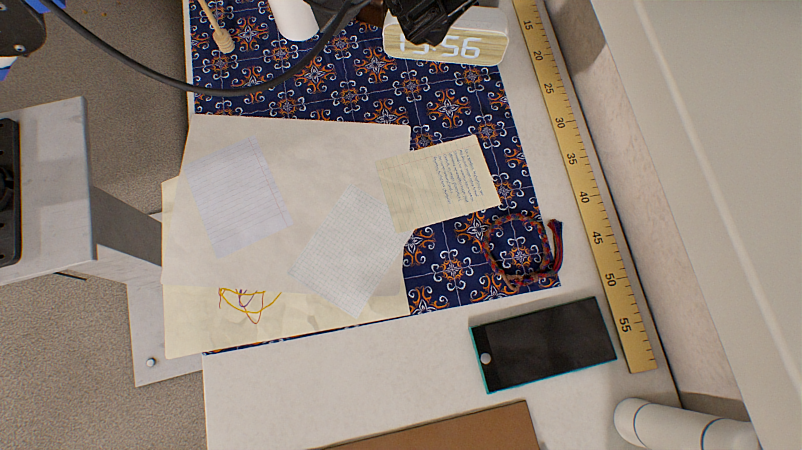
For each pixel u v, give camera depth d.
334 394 0.479
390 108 0.578
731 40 0.112
